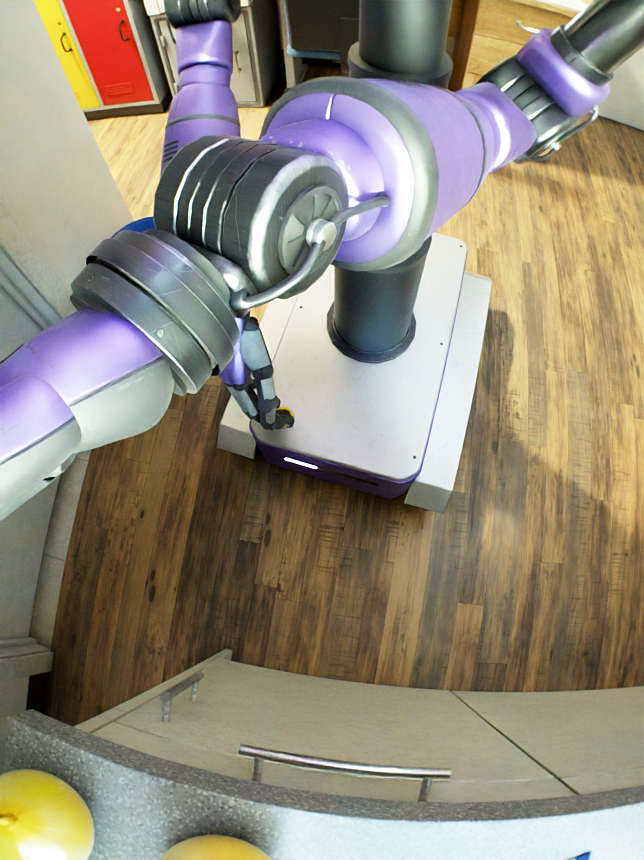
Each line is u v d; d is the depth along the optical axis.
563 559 1.166
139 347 0.189
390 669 1.093
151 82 1.673
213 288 0.214
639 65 1.461
